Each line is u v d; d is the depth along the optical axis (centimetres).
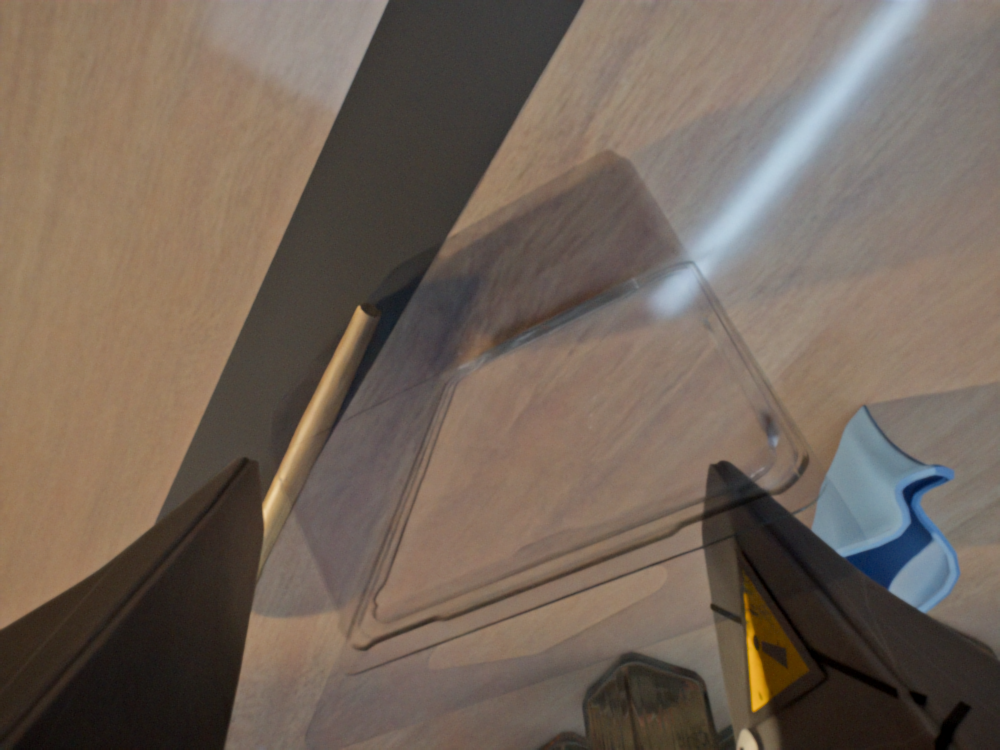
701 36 14.1
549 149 15.4
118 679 6.1
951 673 5.6
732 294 17.2
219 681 8.2
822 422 19.2
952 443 19.6
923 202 15.9
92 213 16.4
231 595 8.5
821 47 14.2
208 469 20.5
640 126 15.1
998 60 14.3
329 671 25.6
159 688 6.9
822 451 19.8
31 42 14.4
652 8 13.9
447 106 14.9
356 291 17.3
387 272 17.0
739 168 15.6
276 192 16.0
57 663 5.6
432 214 16.2
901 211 16.0
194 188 16.0
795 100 14.8
